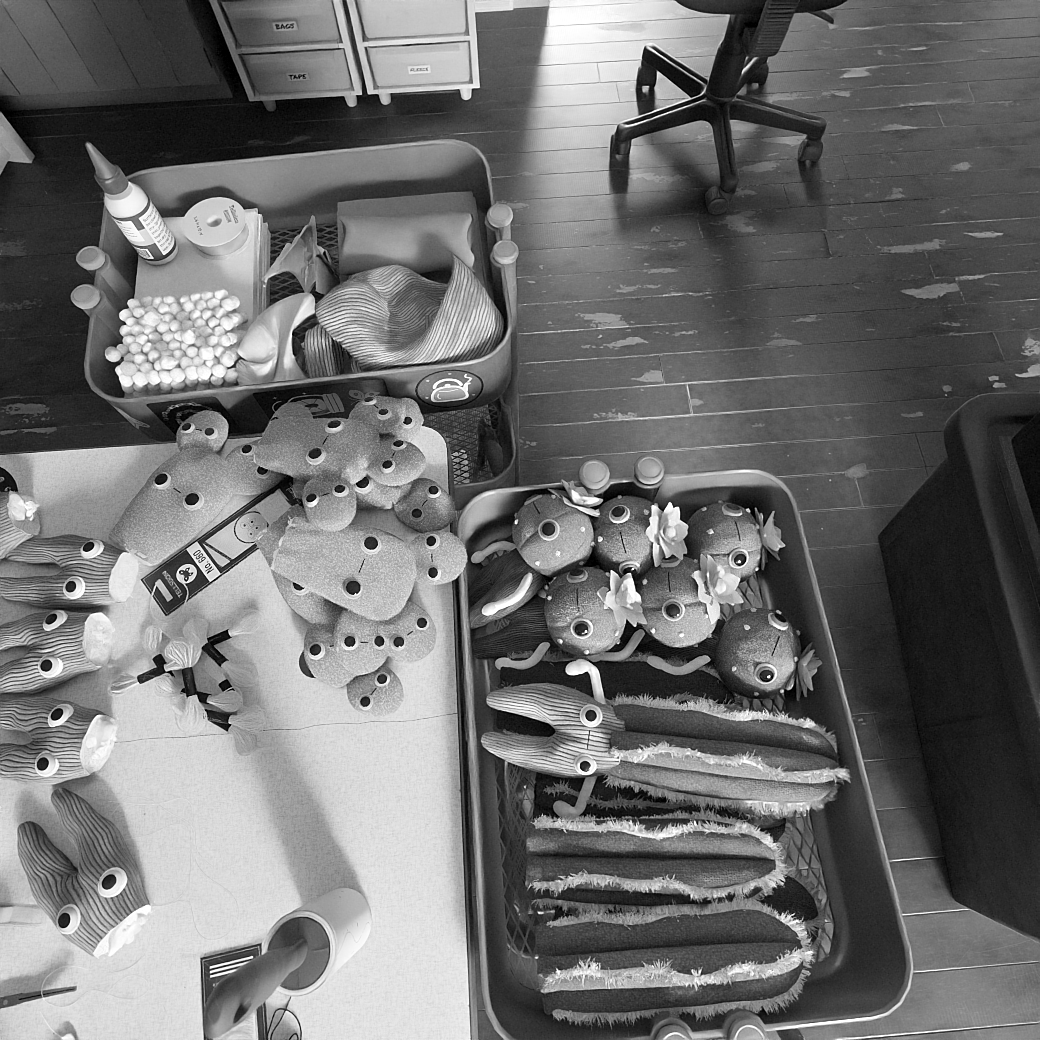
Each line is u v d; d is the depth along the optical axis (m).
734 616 0.613
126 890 0.496
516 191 1.760
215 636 0.586
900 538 1.299
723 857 0.522
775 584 0.666
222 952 0.506
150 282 0.757
